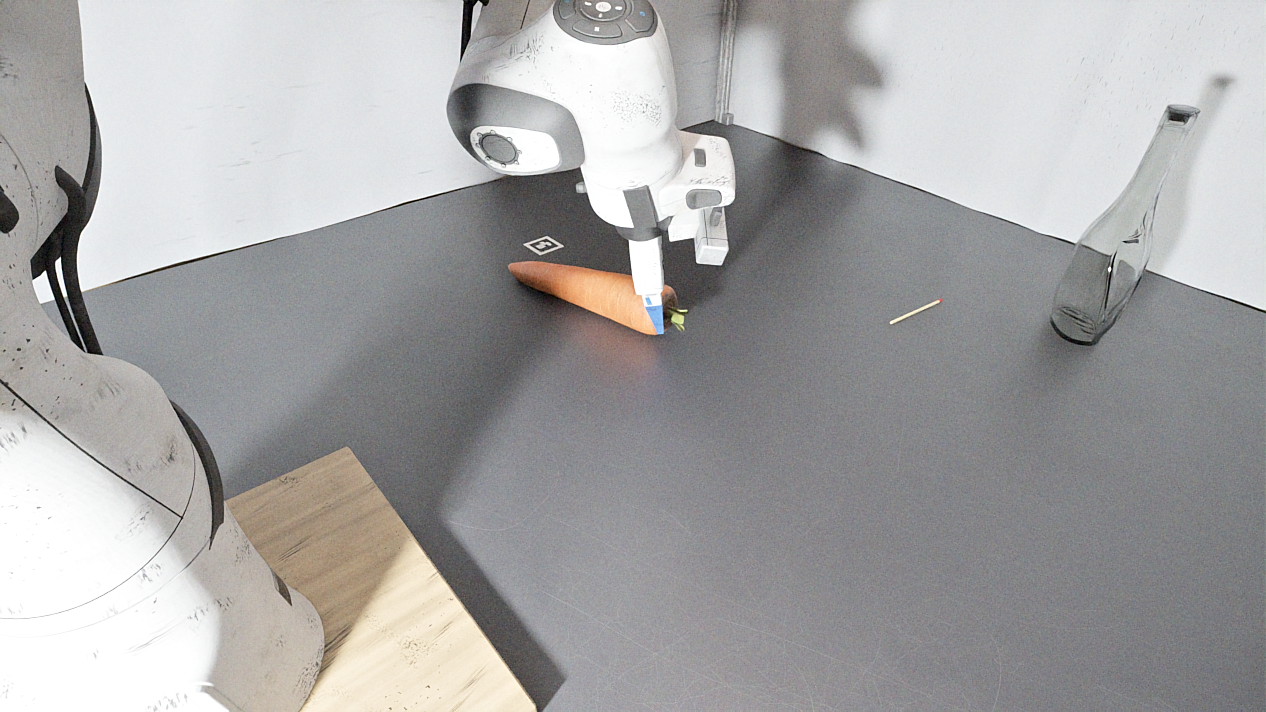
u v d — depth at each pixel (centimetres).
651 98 48.3
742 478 60.4
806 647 47.7
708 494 58.8
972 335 79.4
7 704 31.7
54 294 31.6
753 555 53.8
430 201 105.5
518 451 62.5
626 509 57.3
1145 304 85.9
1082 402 70.0
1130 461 63.3
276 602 41.1
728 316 81.4
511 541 54.4
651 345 76.3
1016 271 92.0
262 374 70.5
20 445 24.3
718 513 57.2
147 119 79.2
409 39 93.8
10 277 22.5
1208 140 82.9
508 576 51.8
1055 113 94.4
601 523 56.0
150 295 82.1
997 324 81.4
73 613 30.1
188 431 35.7
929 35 103.0
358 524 53.2
